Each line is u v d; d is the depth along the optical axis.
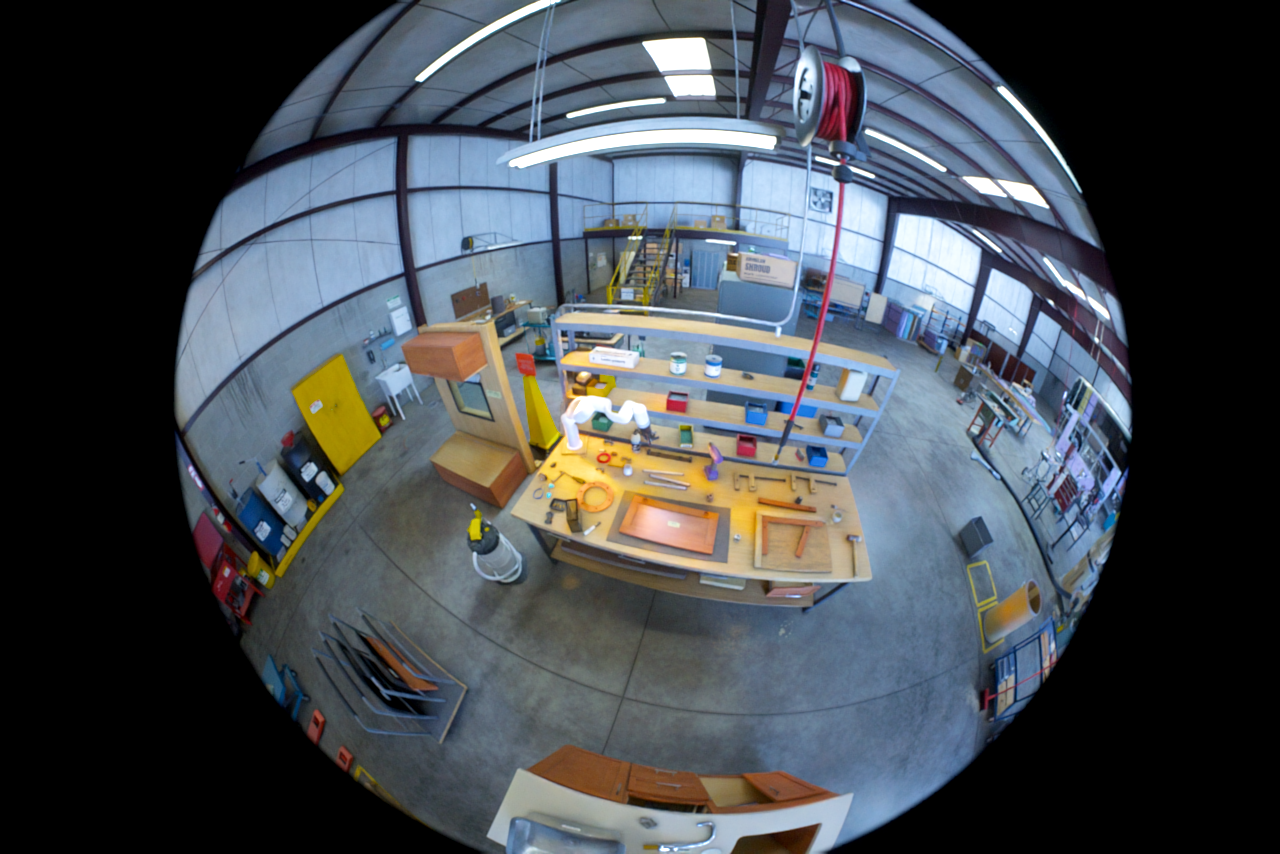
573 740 0.842
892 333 9.162
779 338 1.590
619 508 1.679
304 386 1.674
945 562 1.596
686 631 1.659
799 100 0.452
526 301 6.495
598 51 1.649
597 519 1.607
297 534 1.202
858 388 1.538
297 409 1.713
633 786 0.382
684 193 10.336
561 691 1.181
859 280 10.090
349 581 1.284
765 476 1.902
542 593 1.861
